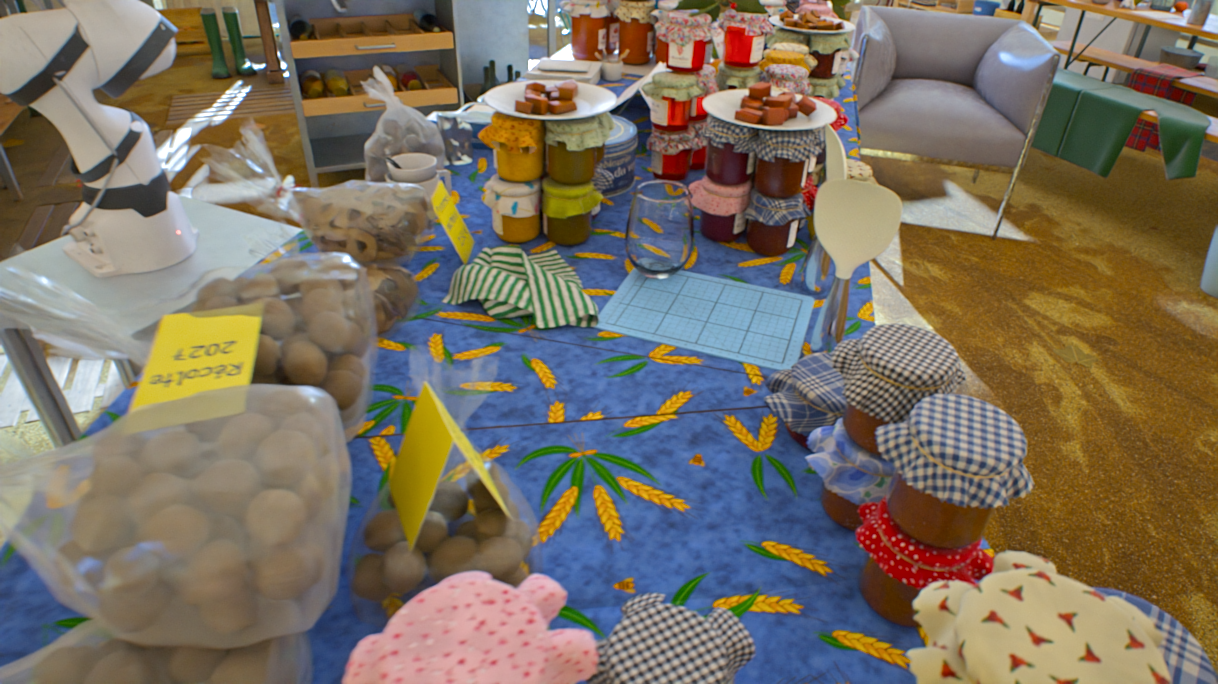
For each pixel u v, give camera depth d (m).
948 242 2.865
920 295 2.503
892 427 0.481
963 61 3.027
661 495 0.640
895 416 0.519
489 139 0.959
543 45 5.505
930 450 0.448
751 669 0.505
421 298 0.903
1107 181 3.518
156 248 1.162
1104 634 0.256
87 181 1.087
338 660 0.499
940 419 0.464
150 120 3.792
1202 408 2.022
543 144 0.982
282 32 2.657
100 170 1.072
